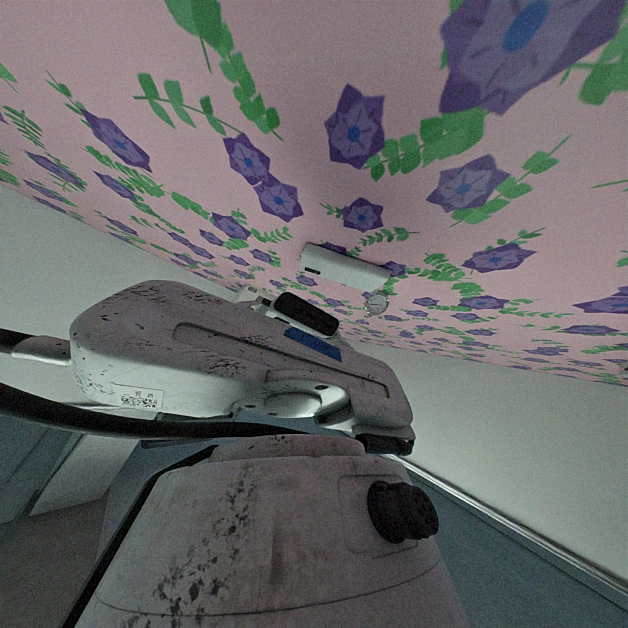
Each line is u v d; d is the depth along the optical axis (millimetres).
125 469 868
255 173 192
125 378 59
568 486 531
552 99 98
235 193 227
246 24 102
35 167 292
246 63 116
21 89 174
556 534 508
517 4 78
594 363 443
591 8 75
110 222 423
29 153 262
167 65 128
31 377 457
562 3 75
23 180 344
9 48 144
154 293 82
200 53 118
